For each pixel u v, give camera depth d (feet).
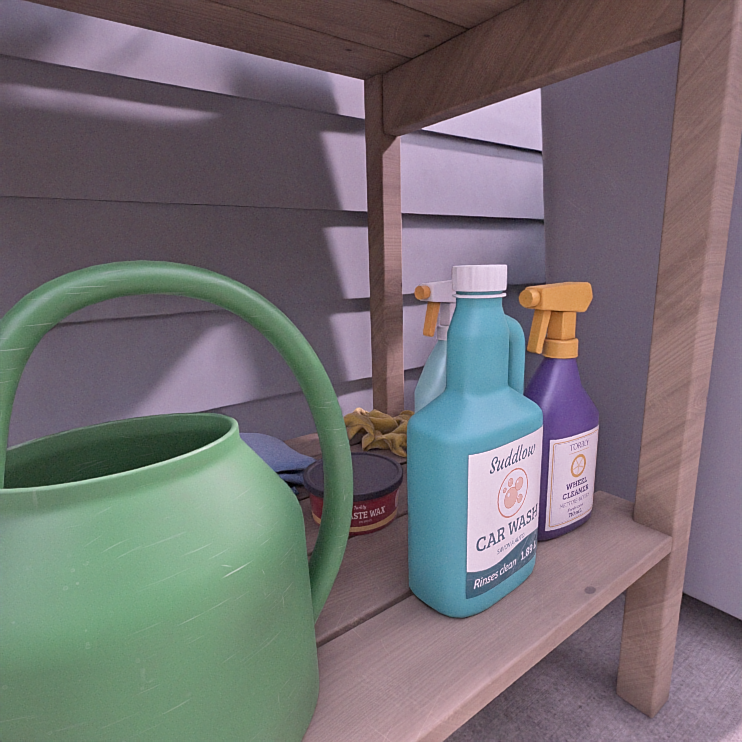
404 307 3.223
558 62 1.784
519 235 3.805
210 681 0.792
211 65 2.261
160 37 2.124
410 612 1.373
